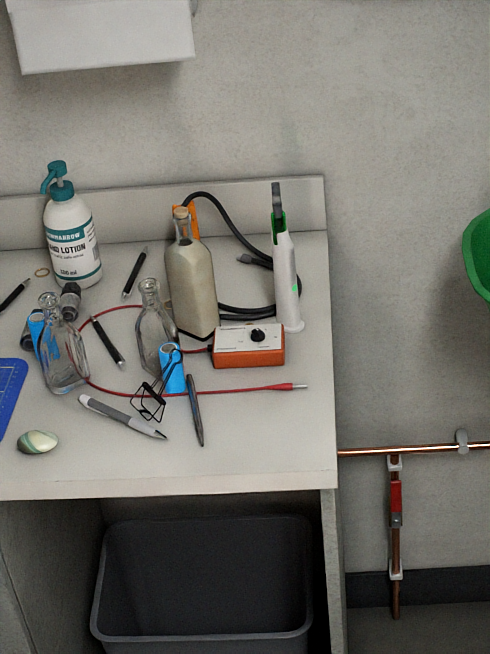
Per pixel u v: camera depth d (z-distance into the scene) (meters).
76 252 1.639
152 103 1.643
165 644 1.756
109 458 1.392
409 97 1.622
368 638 2.213
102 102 1.644
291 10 1.550
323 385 1.461
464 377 1.922
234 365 1.500
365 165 1.691
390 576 2.159
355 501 2.105
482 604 2.248
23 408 1.482
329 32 1.568
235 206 1.725
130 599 2.009
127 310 1.630
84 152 1.695
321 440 1.382
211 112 1.649
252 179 1.705
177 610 2.055
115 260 1.734
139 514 2.146
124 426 1.436
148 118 1.658
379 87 1.614
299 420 1.414
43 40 1.437
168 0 1.400
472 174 1.692
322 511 1.439
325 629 2.241
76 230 1.620
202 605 2.045
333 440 1.380
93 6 1.408
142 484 1.366
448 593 2.241
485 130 1.647
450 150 1.670
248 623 2.066
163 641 1.737
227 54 1.593
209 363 1.518
